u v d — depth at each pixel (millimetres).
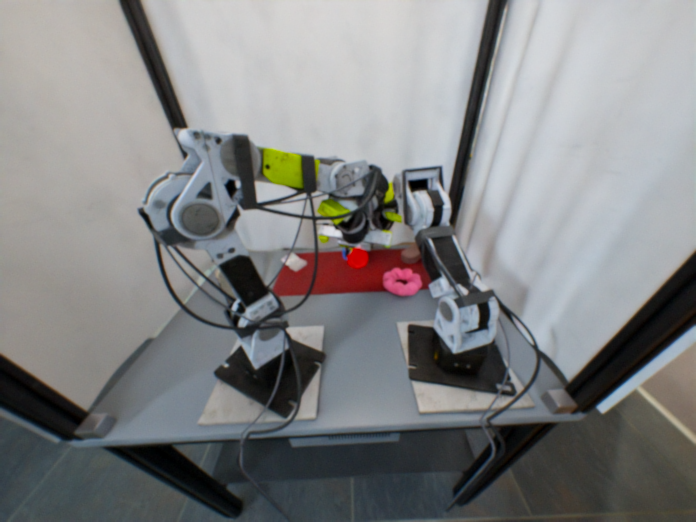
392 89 601
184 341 510
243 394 396
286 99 607
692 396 1032
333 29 541
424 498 785
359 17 528
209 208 229
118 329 460
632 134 296
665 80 265
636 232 302
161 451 475
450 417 364
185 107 617
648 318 263
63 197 377
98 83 440
